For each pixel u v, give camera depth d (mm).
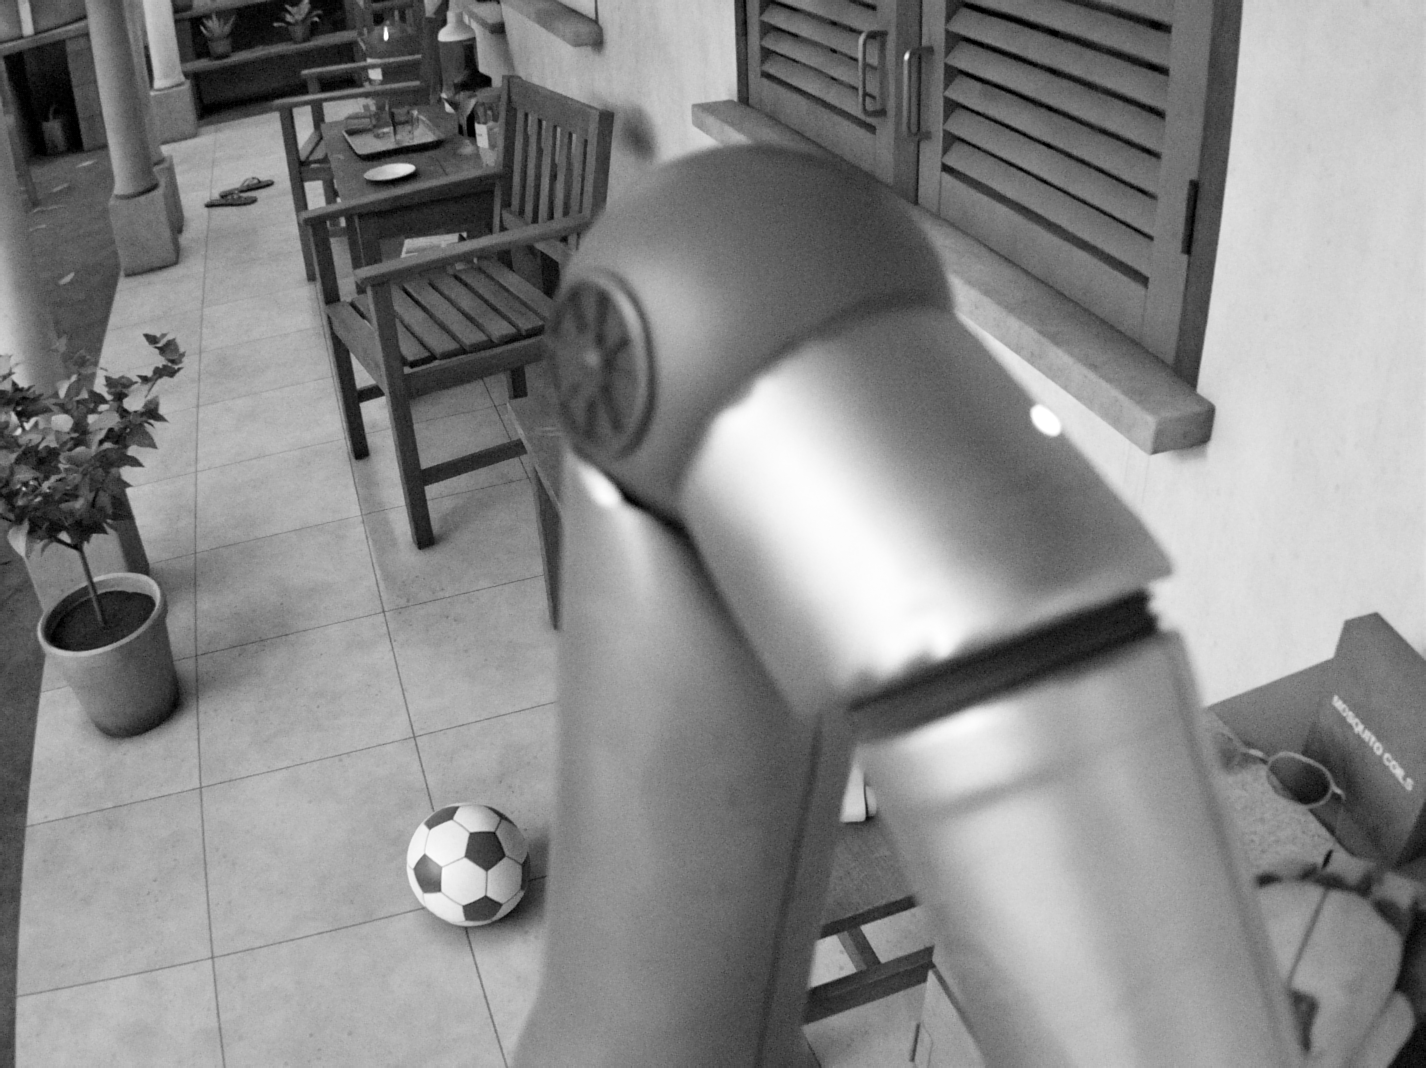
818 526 231
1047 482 226
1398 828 729
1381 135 806
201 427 3207
